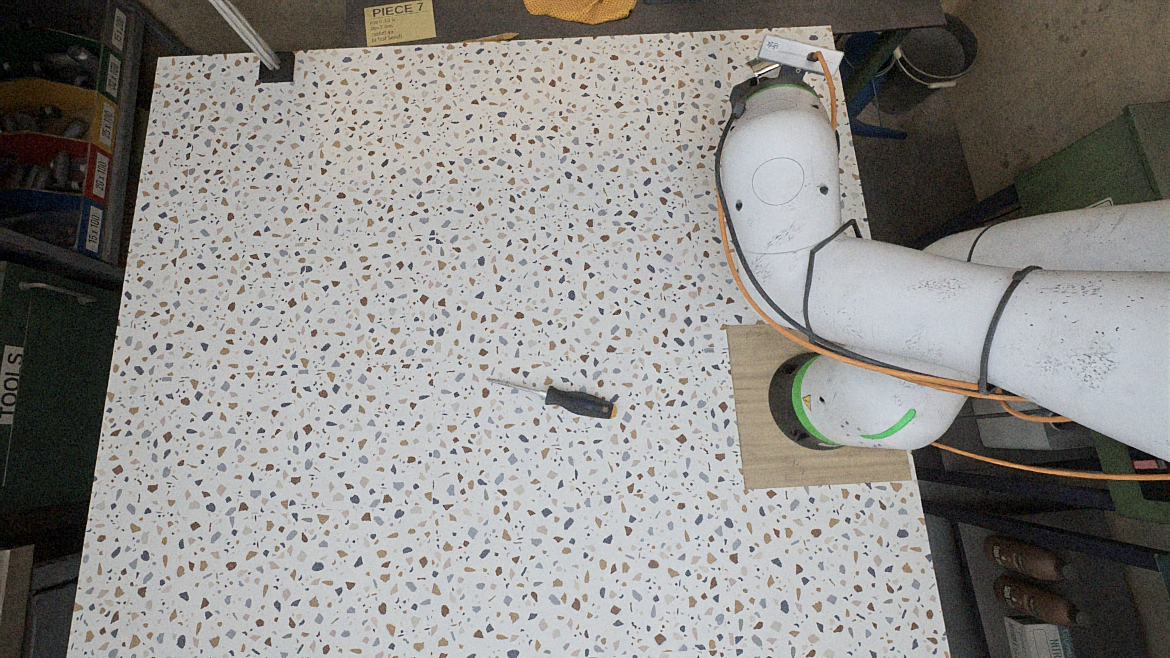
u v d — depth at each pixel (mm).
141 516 737
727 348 789
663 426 763
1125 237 420
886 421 519
